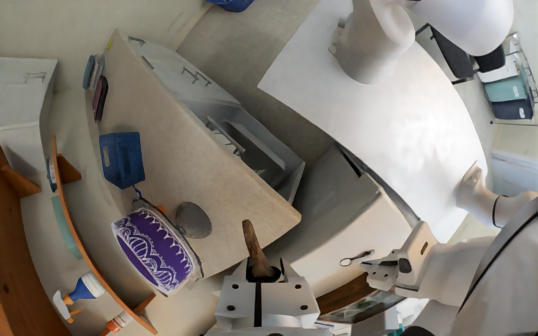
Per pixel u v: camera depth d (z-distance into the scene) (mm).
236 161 401
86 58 541
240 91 1325
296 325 54
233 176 395
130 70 498
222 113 1063
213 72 1376
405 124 319
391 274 126
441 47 382
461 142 223
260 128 1195
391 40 135
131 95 501
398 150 335
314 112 394
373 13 106
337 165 658
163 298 344
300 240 392
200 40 1376
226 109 1066
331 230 310
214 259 473
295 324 55
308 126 1207
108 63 608
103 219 424
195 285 503
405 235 226
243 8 1160
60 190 171
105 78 600
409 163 325
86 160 516
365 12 118
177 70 905
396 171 342
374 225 252
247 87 1303
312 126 1198
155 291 350
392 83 315
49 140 255
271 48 1197
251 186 384
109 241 373
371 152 362
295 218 365
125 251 230
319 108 389
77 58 436
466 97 535
